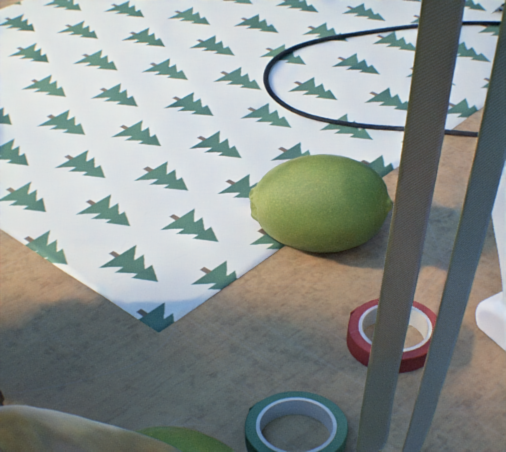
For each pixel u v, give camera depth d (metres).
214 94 0.660
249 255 0.543
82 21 0.736
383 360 0.313
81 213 0.569
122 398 0.469
